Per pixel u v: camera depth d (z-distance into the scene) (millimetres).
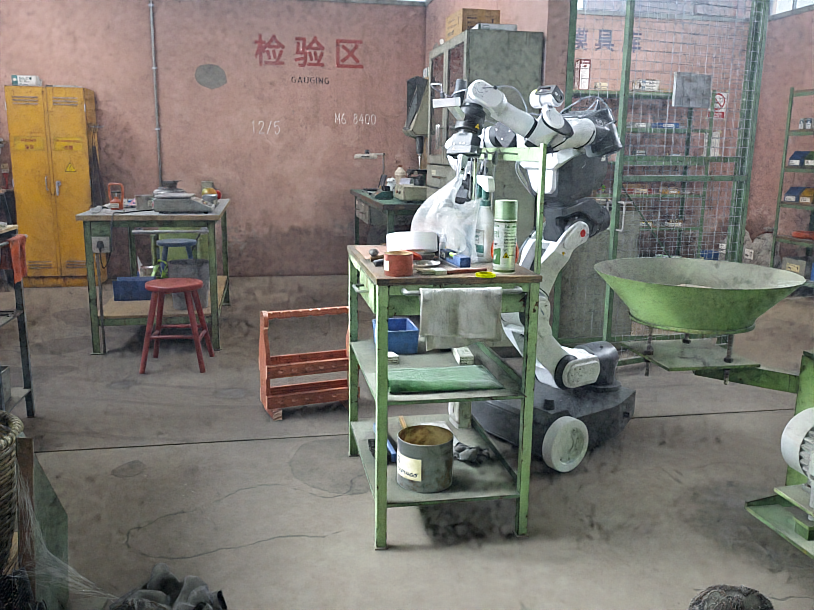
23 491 1475
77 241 6065
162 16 6181
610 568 2066
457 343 2020
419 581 1991
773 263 6554
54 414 3200
